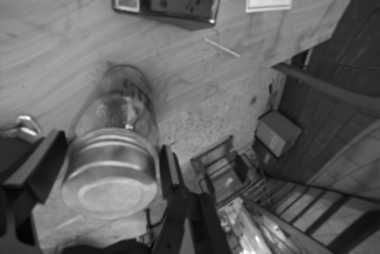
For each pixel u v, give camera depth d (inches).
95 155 2.50
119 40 6.38
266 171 130.64
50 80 5.78
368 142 43.55
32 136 6.75
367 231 41.40
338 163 56.37
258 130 86.38
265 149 85.64
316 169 70.53
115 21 5.81
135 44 6.83
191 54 8.47
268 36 9.94
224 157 90.36
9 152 5.75
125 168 2.73
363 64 38.43
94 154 2.52
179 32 7.39
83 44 5.71
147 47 7.18
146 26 6.54
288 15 9.42
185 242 71.00
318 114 59.89
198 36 7.96
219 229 2.70
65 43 5.30
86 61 6.19
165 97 9.54
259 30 9.31
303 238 53.80
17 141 6.21
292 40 11.22
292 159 89.14
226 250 2.39
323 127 59.20
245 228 282.88
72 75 6.21
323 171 66.02
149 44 7.13
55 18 4.65
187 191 3.12
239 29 8.69
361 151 46.25
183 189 3.04
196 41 8.09
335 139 54.76
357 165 48.91
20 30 4.43
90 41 5.79
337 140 53.95
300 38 11.48
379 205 46.43
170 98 9.76
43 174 1.99
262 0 7.92
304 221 93.31
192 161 76.38
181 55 8.25
